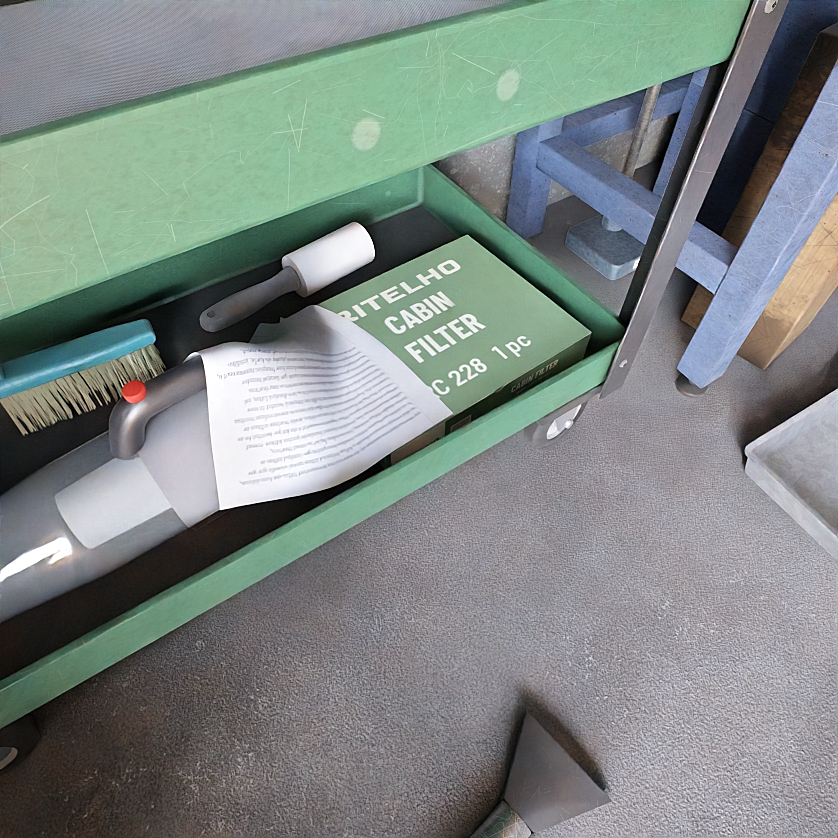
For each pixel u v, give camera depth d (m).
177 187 0.225
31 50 0.352
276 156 0.240
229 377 0.442
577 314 0.638
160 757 0.539
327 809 0.516
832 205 0.645
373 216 0.783
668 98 0.916
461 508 0.697
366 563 0.655
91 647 0.413
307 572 0.648
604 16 0.285
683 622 0.617
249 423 0.463
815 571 0.651
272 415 0.474
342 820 0.511
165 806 0.516
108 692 0.572
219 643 0.602
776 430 0.712
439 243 0.758
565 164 0.795
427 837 0.504
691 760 0.540
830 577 0.646
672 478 0.723
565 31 0.278
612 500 0.704
